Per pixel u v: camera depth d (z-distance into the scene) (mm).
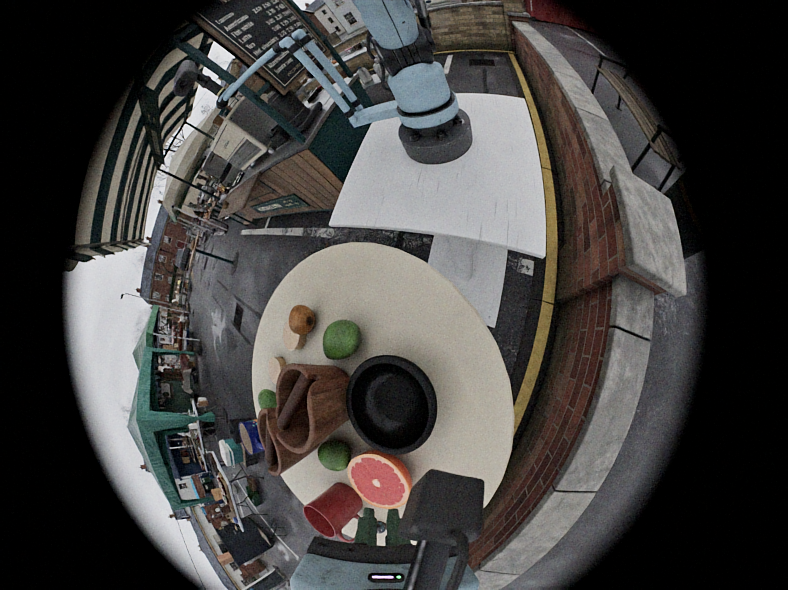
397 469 210
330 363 338
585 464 246
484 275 1155
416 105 220
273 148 1071
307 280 400
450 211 295
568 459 312
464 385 235
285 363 393
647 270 163
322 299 370
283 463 216
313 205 1629
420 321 278
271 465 241
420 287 287
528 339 954
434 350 262
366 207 376
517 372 956
